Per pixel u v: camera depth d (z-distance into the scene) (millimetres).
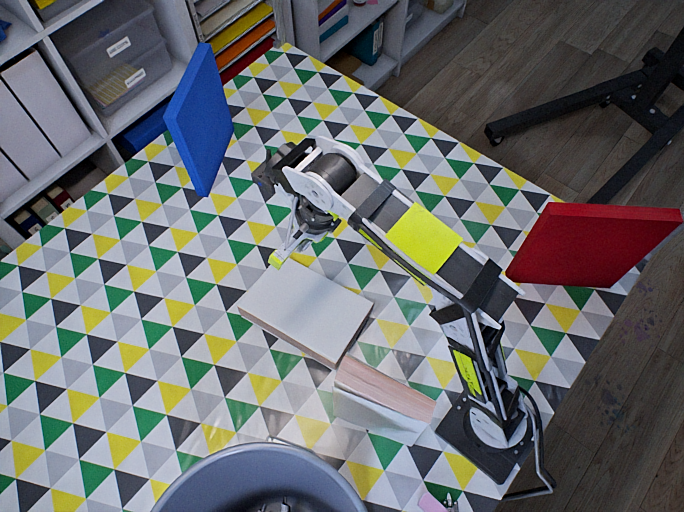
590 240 914
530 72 2596
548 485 889
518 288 604
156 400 985
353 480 908
